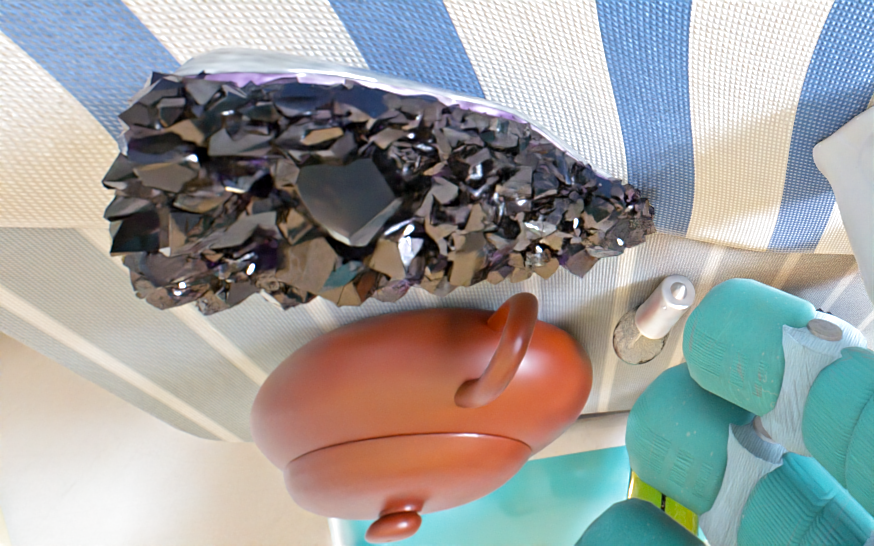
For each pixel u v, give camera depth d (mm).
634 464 70
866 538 57
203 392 178
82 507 297
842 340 66
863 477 51
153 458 322
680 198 145
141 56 87
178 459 325
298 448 137
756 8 103
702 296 196
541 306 178
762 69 116
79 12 80
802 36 111
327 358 139
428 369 142
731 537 64
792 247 177
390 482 138
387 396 137
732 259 179
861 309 236
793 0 104
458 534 248
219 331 153
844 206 114
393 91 83
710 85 116
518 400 157
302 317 156
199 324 148
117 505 302
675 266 175
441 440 144
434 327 150
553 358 168
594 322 195
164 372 164
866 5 107
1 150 95
